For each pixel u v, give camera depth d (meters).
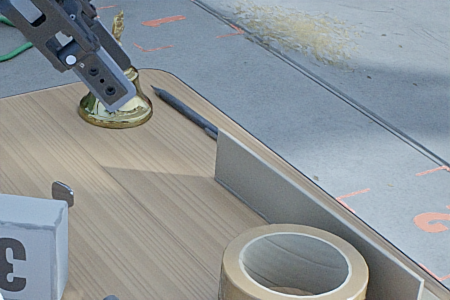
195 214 0.884
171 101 1.042
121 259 0.828
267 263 0.787
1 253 0.754
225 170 0.911
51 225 0.737
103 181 0.925
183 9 3.228
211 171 0.943
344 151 2.511
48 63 2.878
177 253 0.836
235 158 0.893
